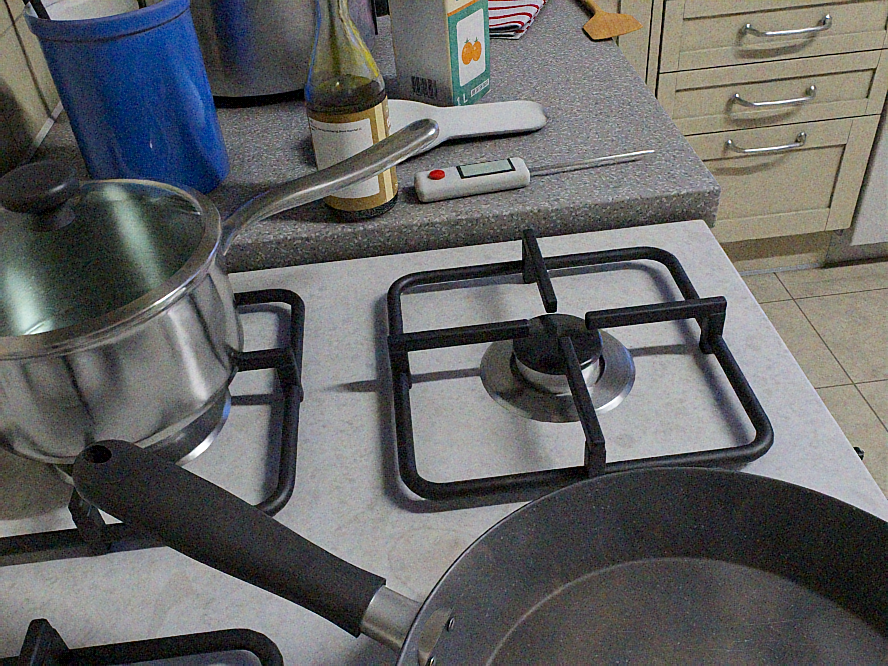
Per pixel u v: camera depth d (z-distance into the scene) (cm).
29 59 83.0
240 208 50.7
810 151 181.7
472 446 49.7
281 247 66.1
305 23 81.1
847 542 34.6
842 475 46.0
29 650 36.4
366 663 39.3
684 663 33.3
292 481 46.6
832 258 209.1
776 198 188.5
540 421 50.8
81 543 44.6
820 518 35.2
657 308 51.9
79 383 41.4
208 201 48.6
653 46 162.5
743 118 174.2
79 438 43.5
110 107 64.1
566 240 66.2
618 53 89.9
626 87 82.8
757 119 174.7
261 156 76.8
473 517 45.6
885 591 33.6
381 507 46.6
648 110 78.4
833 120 176.6
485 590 34.4
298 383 52.7
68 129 84.7
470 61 79.4
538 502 36.0
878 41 166.5
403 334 51.7
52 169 42.9
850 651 33.2
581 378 47.4
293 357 51.6
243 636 39.1
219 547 33.0
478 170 68.2
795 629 34.1
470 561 34.2
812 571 35.4
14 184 41.8
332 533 45.4
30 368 40.3
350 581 32.8
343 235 66.0
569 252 64.9
